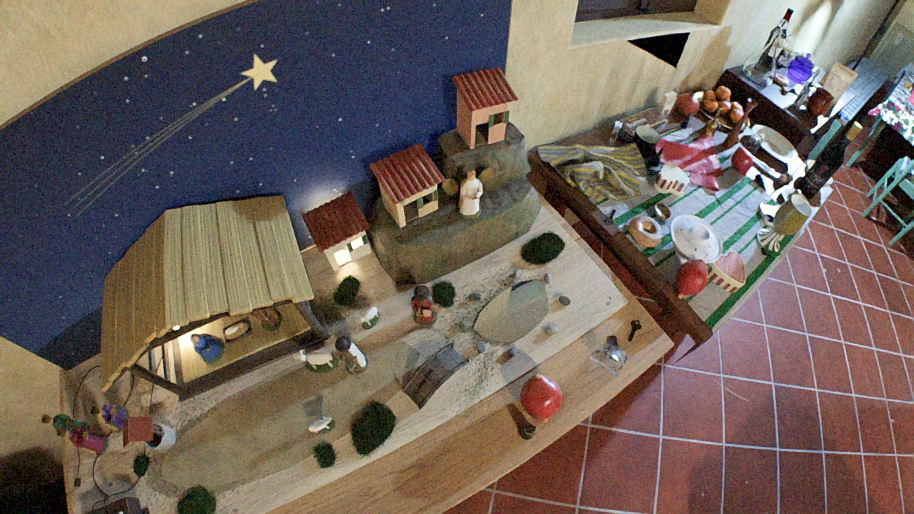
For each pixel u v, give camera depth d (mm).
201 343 598
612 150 1001
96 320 578
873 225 1884
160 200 513
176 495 497
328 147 637
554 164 926
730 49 1167
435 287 739
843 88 1099
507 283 749
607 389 634
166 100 414
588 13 874
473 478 555
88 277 510
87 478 485
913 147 2679
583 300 726
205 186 549
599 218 862
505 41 653
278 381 629
